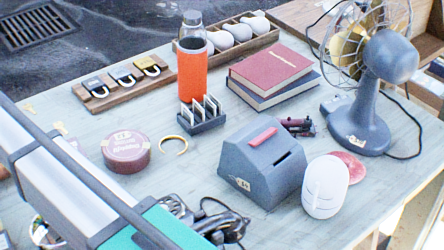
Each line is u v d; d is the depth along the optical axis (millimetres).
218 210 985
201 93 1235
